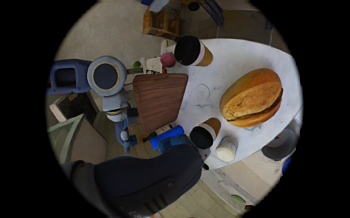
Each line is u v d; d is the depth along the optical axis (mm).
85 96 384
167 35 1015
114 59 68
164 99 237
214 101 186
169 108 288
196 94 237
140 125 575
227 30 345
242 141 126
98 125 453
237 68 106
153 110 237
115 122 127
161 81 184
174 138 91
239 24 216
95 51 490
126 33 638
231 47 95
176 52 120
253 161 174
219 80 154
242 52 81
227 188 156
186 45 95
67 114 143
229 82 134
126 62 950
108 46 593
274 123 53
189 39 85
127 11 363
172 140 89
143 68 752
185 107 309
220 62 134
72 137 87
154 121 280
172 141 89
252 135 101
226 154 122
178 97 279
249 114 69
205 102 215
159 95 212
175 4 526
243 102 71
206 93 202
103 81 70
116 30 506
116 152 325
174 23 753
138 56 1021
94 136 241
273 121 56
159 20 725
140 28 704
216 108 186
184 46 99
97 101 800
